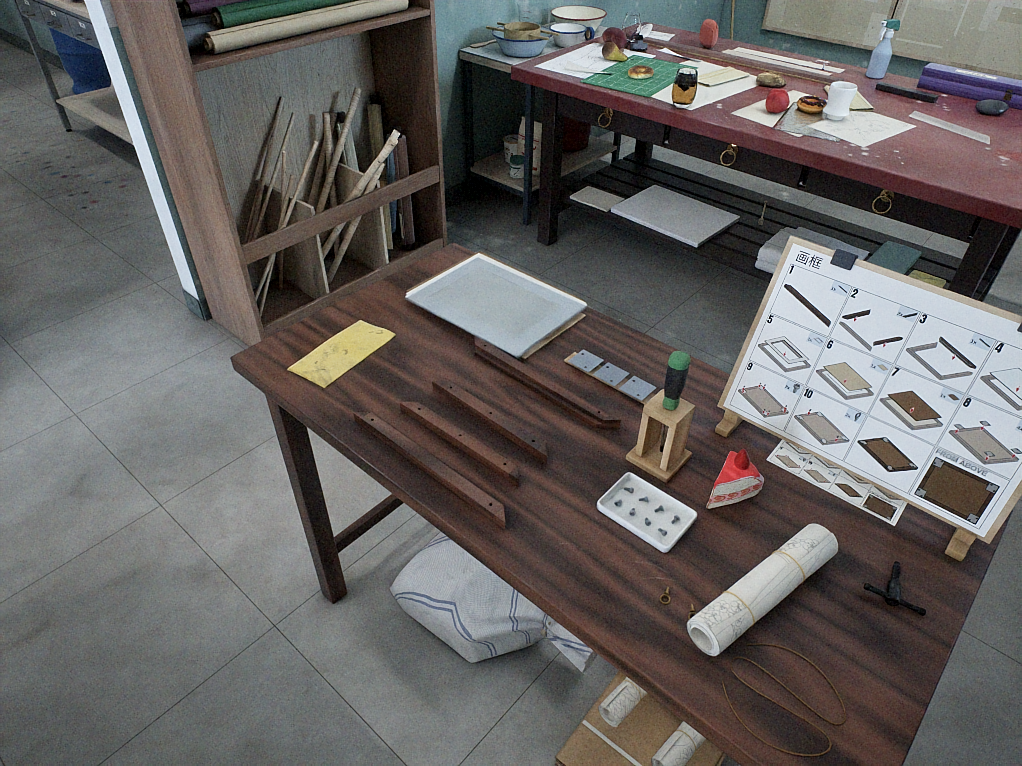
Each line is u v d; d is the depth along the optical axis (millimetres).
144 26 2041
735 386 1206
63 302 2955
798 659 907
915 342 1029
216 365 2646
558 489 1123
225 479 2213
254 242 2419
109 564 1968
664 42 3117
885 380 1061
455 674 1735
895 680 887
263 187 2699
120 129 3903
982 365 982
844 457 1115
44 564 1966
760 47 3132
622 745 1521
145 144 2403
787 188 3870
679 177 3470
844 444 1112
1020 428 967
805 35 4562
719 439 1212
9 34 5757
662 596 972
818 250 1091
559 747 1605
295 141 2784
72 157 4095
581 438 1211
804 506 1101
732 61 2945
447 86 3292
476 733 1627
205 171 2237
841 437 1113
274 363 1359
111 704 1670
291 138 2765
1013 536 2073
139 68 2198
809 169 2381
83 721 1639
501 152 3736
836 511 1094
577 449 1191
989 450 993
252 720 1645
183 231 2625
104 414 2435
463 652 1726
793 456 1182
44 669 1734
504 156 3696
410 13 2490
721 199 3270
